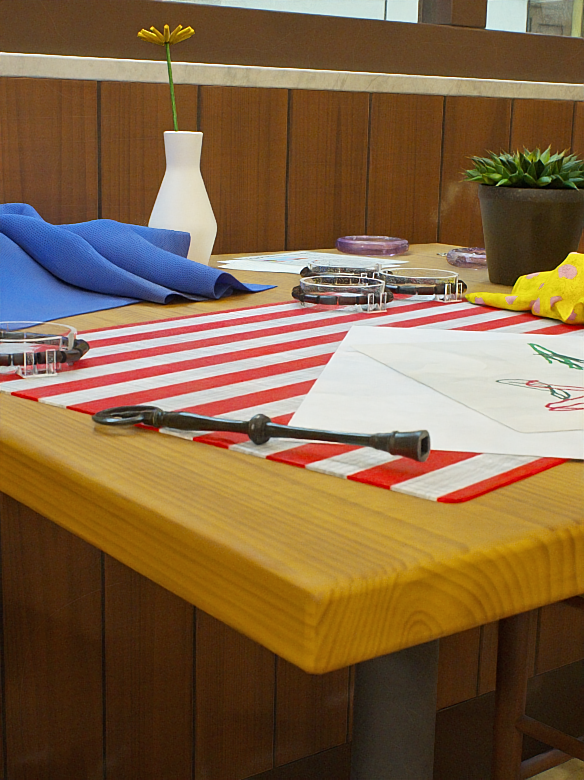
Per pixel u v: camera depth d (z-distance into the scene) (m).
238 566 0.381
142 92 1.188
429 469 0.470
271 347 0.713
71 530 0.473
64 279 0.911
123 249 0.919
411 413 0.557
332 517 0.415
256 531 0.399
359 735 0.915
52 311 0.824
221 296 0.913
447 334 0.768
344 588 0.358
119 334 0.743
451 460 0.484
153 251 0.913
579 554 0.419
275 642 0.369
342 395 0.590
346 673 1.494
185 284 0.897
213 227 1.078
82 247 0.897
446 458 0.486
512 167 1.001
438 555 0.383
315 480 0.457
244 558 0.380
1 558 1.191
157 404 0.565
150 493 0.437
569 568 0.417
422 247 1.320
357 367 0.658
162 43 1.082
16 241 0.913
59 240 0.903
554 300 0.821
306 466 0.472
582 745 1.223
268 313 0.837
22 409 0.555
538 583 0.409
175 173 1.066
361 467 0.471
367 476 0.459
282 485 0.450
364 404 0.573
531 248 1.001
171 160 1.066
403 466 0.474
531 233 0.997
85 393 0.584
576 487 0.457
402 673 0.888
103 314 0.825
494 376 0.641
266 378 0.628
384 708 0.895
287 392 0.597
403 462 0.479
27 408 0.557
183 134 1.057
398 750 0.900
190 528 0.405
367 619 0.365
